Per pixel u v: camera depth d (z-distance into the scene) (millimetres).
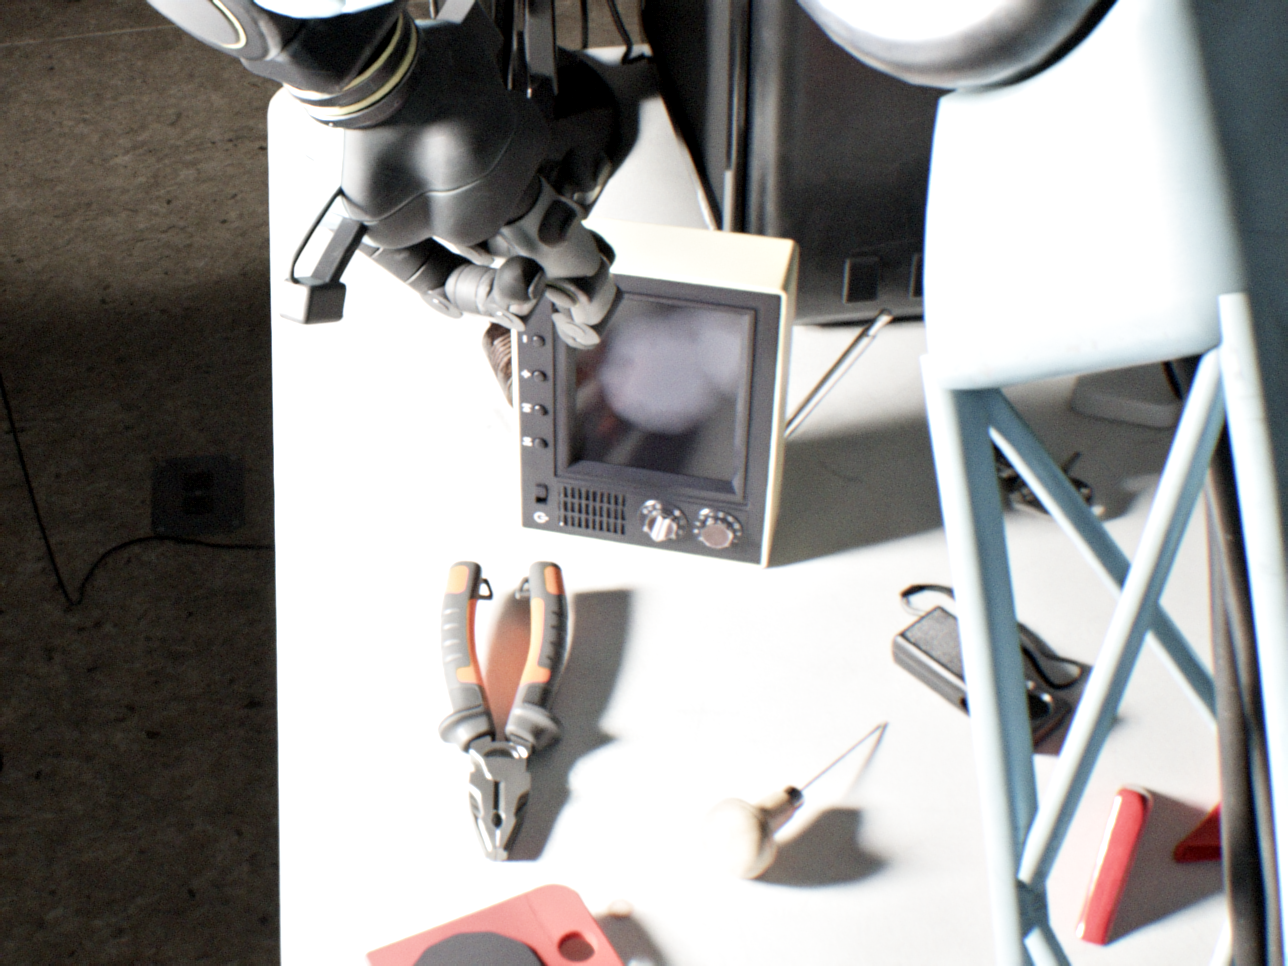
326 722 1022
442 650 1026
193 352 2355
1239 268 266
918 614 1026
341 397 1241
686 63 1325
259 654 1938
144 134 2789
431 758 992
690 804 945
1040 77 298
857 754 955
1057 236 298
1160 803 896
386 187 823
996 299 315
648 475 1064
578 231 865
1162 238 275
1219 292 268
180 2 745
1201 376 277
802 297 1191
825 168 1134
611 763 974
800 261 1174
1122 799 843
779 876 901
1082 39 291
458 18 853
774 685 1001
